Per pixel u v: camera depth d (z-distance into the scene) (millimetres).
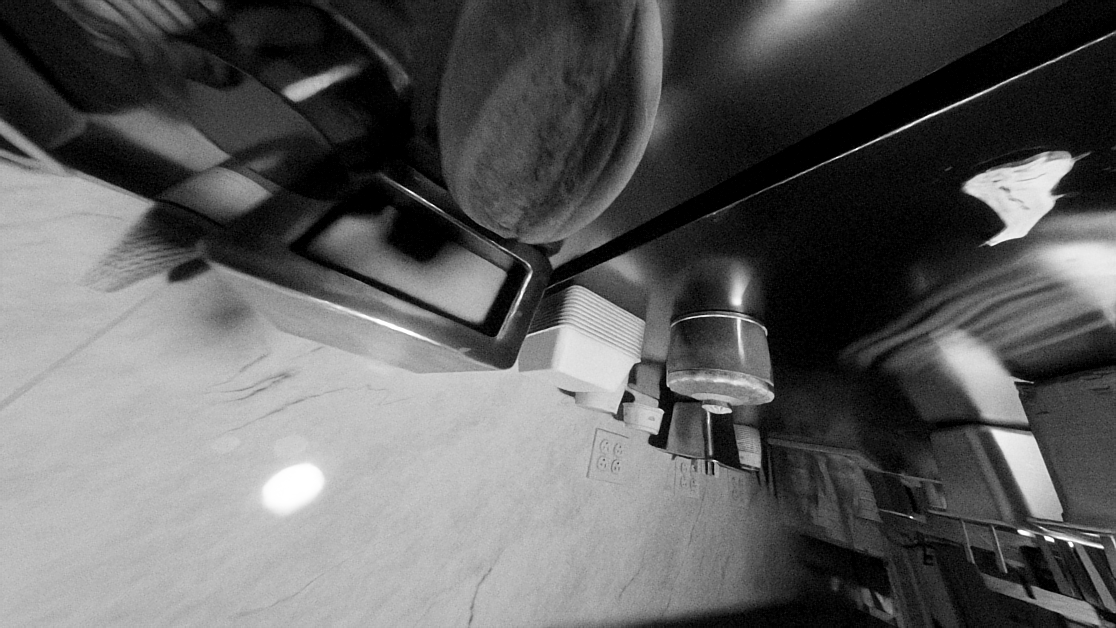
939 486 915
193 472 297
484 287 296
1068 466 239
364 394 402
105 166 307
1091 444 229
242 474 316
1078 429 237
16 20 187
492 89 95
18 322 264
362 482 373
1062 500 240
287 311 207
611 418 667
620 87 95
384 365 428
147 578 264
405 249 256
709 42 118
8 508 237
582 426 610
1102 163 123
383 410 410
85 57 201
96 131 278
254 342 353
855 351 311
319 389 375
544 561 479
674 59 126
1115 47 96
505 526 460
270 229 153
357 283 171
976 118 120
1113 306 185
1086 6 102
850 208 168
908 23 101
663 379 593
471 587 408
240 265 141
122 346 294
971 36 101
